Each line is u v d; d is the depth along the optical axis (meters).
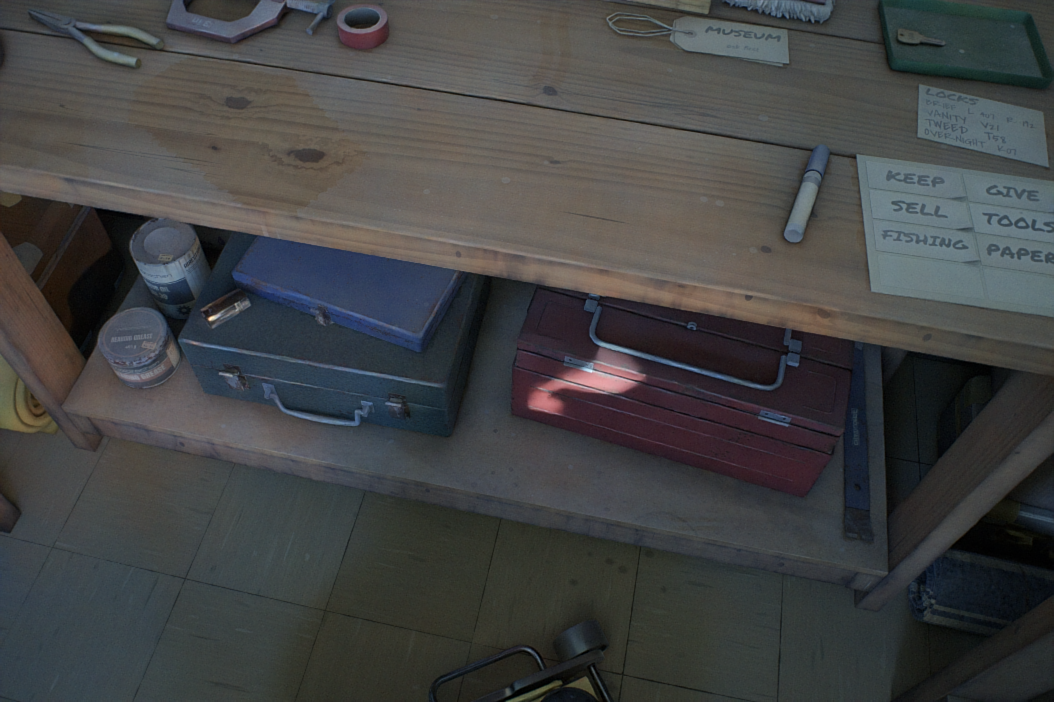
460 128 0.826
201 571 1.348
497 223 0.757
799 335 1.208
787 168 0.808
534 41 0.907
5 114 0.823
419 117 0.834
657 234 0.755
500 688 1.261
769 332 1.210
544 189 0.782
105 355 1.305
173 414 1.336
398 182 0.782
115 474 1.439
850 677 1.282
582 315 1.218
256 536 1.384
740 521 1.261
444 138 0.817
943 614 1.252
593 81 0.872
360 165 0.794
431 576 1.356
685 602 1.343
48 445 1.465
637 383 1.182
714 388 1.154
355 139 0.814
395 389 1.237
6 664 1.255
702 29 0.925
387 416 1.306
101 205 0.801
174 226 1.378
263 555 1.366
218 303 1.239
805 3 0.934
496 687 1.262
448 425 1.298
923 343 0.725
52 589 1.323
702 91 0.868
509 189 0.781
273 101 0.842
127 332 1.330
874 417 1.369
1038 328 0.708
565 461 1.310
